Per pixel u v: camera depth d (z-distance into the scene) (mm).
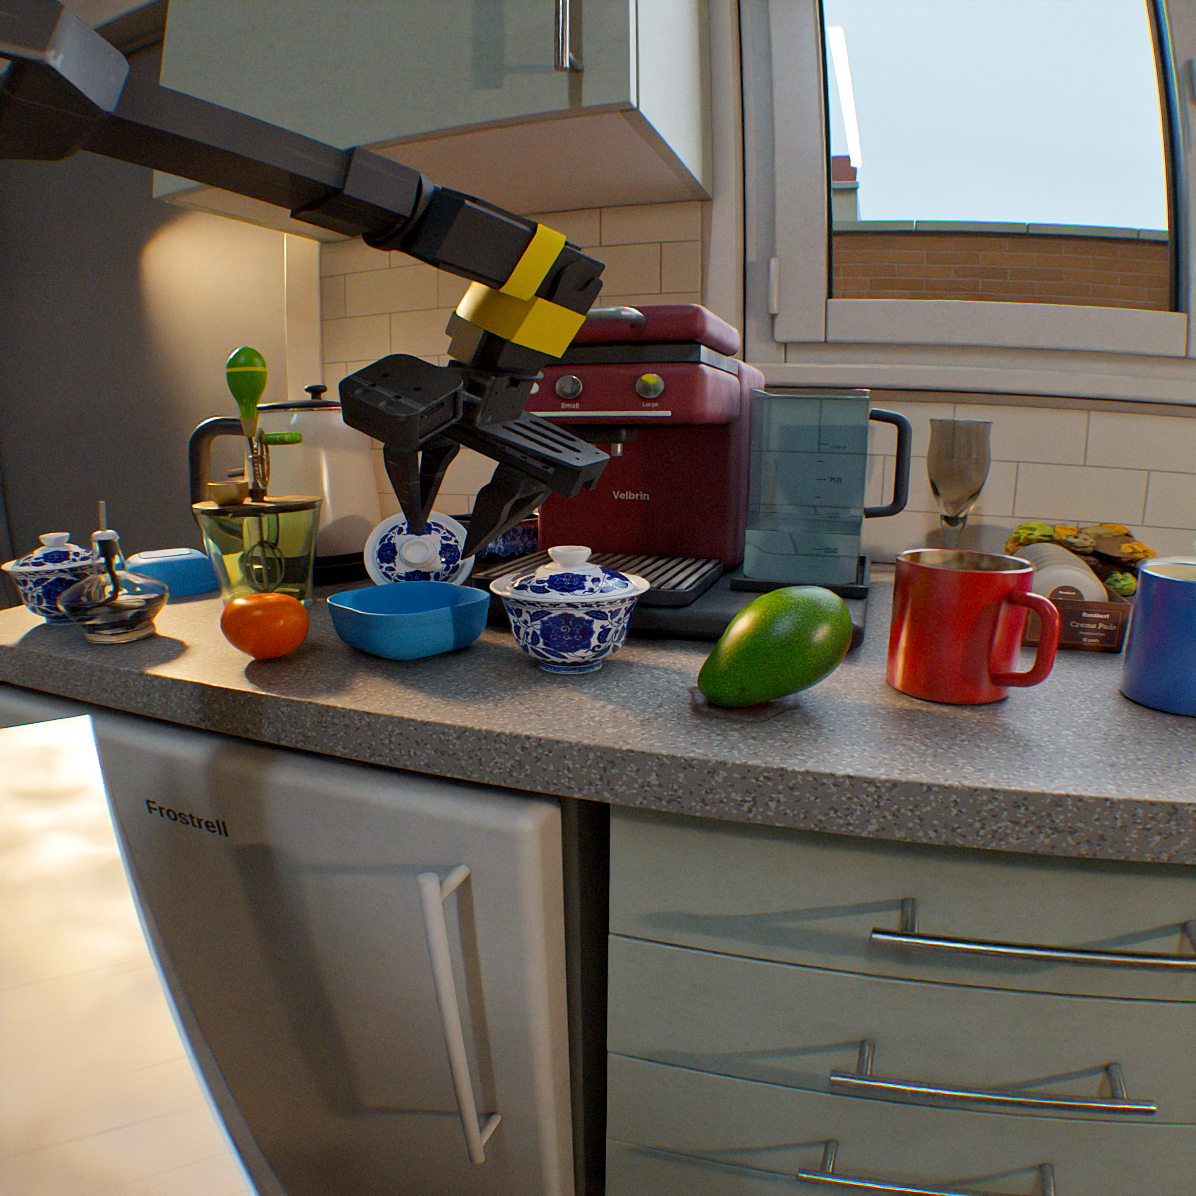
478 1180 569
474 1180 571
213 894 545
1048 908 375
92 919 237
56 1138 141
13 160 1322
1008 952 345
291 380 1098
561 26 516
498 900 444
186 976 605
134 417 1370
